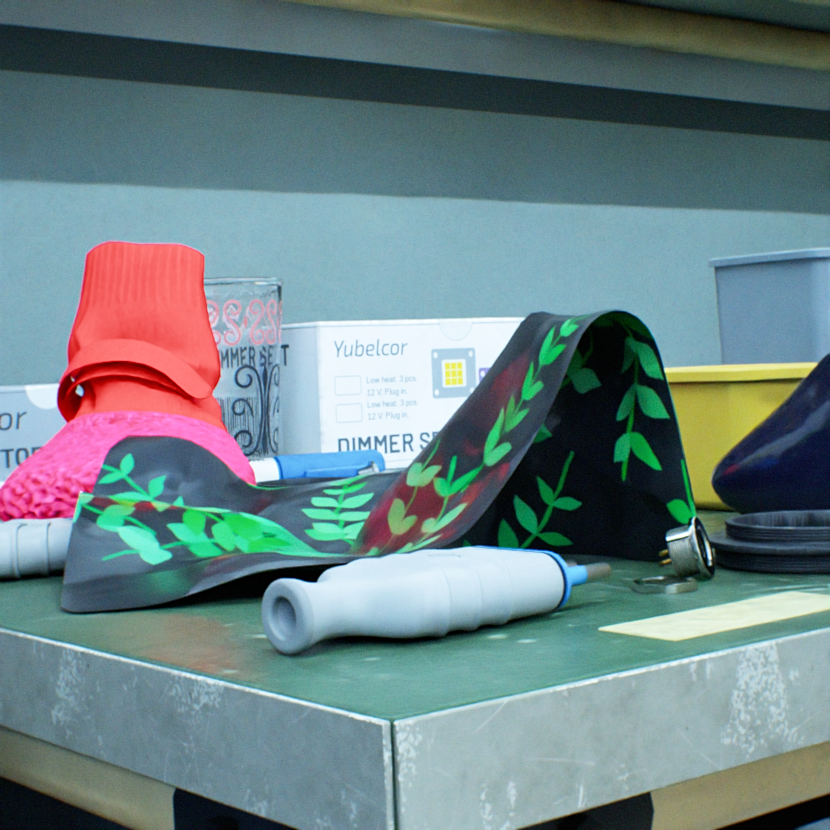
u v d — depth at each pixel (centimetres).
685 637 30.8
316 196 101.4
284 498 51.3
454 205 108.5
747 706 30.1
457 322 84.0
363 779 25.5
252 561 38.2
